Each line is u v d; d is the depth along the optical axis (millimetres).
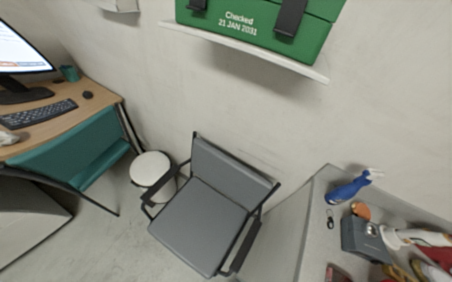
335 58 322
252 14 194
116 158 891
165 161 977
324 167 536
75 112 732
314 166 574
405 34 237
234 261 511
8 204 662
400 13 226
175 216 736
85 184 722
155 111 842
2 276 747
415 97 284
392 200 471
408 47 245
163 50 534
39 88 782
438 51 235
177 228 699
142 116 963
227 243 698
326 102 401
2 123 593
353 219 406
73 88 862
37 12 748
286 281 380
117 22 534
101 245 865
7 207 642
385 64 277
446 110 277
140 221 1038
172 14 423
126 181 1219
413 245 440
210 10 210
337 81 353
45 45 819
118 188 1160
